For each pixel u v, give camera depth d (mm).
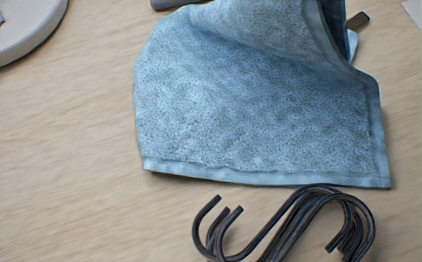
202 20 384
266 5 302
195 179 375
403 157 379
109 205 367
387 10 449
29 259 350
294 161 376
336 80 392
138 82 396
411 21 442
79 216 364
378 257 343
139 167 382
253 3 308
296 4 287
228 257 331
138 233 356
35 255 351
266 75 408
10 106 412
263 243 350
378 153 377
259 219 359
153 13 456
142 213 364
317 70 390
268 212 361
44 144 394
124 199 369
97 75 425
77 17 457
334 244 333
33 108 410
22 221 363
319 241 350
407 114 397
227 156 375
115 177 378
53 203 369
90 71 427
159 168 367
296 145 382
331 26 334
